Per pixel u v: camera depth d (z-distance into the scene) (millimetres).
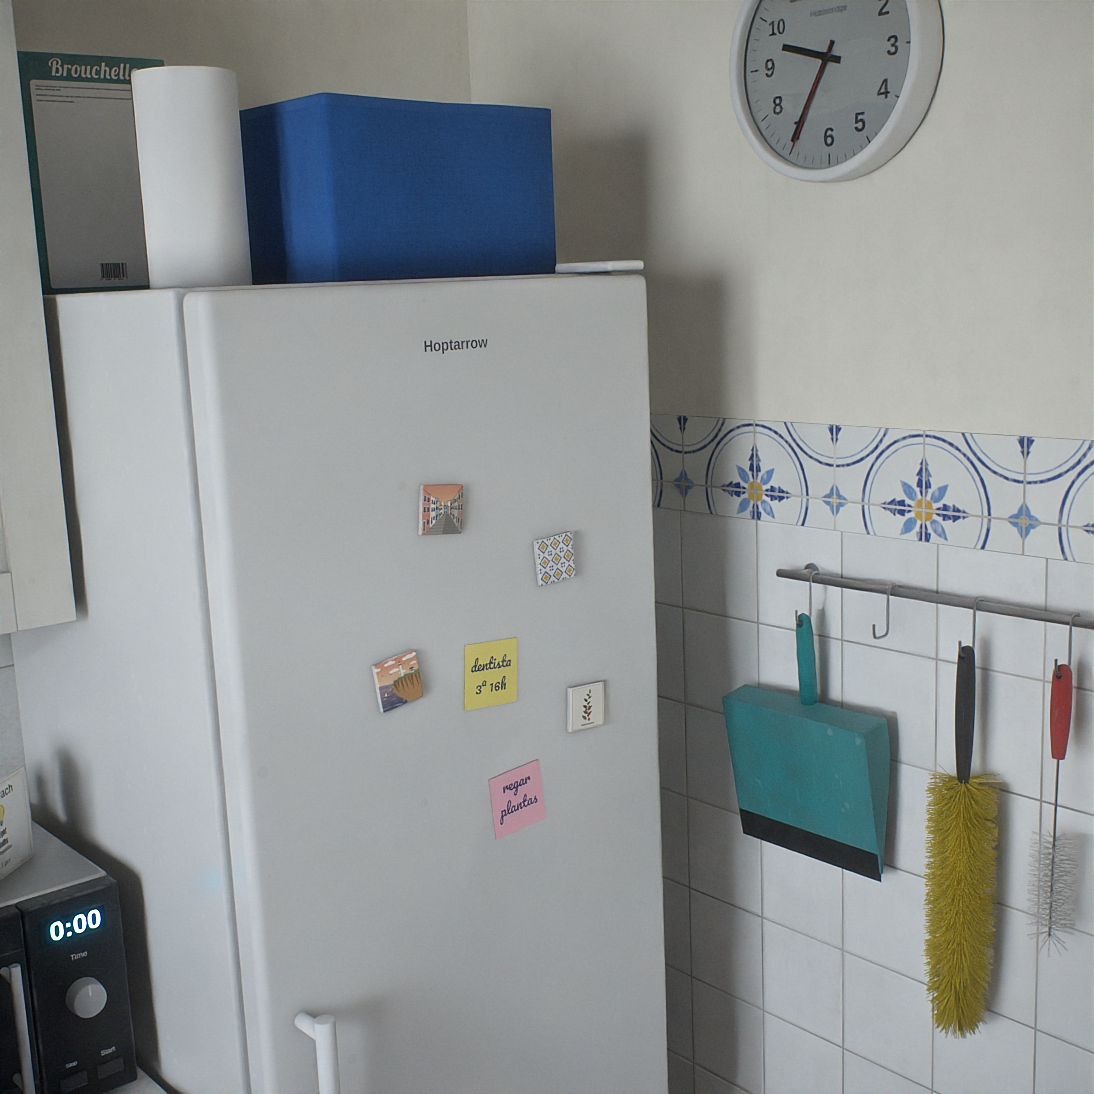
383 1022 1604
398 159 1601
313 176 1560
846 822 1884
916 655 1835
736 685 2091
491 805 1669
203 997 1613
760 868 2110
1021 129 1620
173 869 1624
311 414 1454
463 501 1591
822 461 1902
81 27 1942
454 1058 1678
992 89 1640
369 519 1514
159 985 1710
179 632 1516
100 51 1963
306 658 1484
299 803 1499
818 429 1900
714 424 2043
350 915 1558
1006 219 1651
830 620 1936
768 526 1996
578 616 1723
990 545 1724
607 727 1776
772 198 1911
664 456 2132
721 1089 2250
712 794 2165
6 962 1583
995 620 1736
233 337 1388
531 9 2221
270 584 1446
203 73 1481
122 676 1654
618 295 1704
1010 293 1661
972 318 1705
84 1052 1656
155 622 1560
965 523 1746
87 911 1637
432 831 1617
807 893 2044
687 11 1976
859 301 1827
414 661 1565
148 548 1544
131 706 1647
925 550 1800
